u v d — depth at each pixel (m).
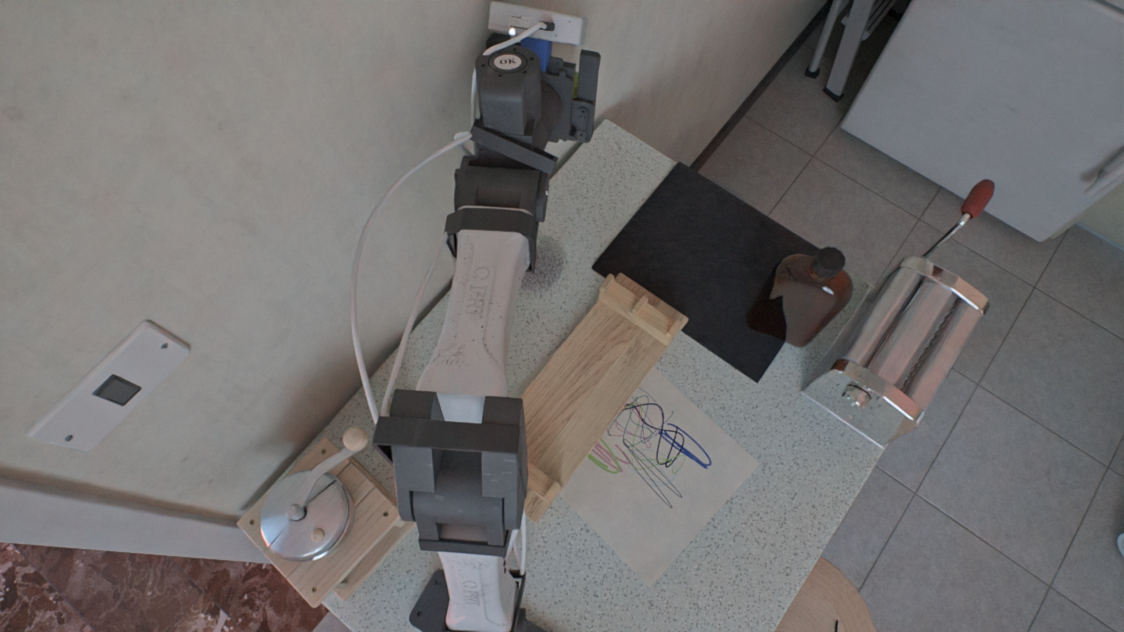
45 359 0.499
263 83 0.514
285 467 0.924
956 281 0.845
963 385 1.701
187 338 0.612
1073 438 1.652
